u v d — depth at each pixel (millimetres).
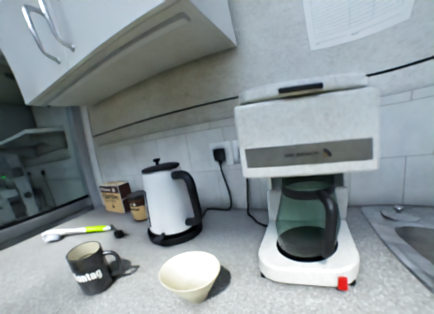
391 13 395
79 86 620
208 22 401
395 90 418
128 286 362
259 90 254
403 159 435
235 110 275
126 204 837
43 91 574
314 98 224
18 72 622
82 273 323
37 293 365
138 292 342
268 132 262
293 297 275
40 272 434
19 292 381
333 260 283
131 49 439
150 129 805
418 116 405
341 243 319
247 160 284
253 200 668
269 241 393
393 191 459
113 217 795
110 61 474
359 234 385
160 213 521
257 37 538
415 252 307
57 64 495
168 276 314
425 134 408
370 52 422
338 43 446
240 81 600
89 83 622
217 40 511
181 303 306
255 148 275
